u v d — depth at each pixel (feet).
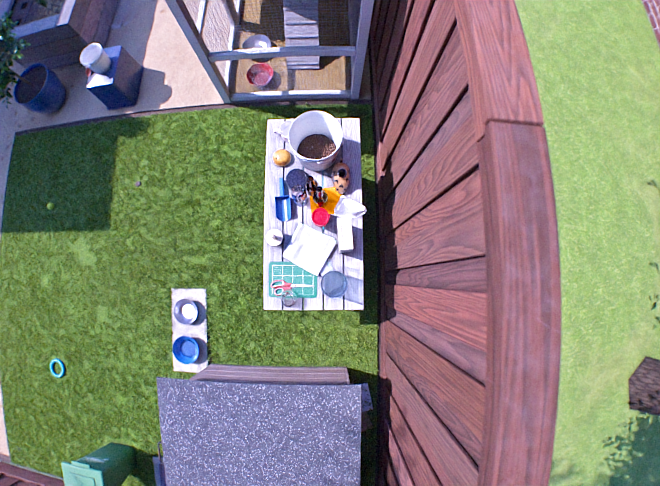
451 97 3.127
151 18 8.796
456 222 3.160
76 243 8.079
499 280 2.038
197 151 8.265
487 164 2.327
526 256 1.999
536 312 1.963
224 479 5.491
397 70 5.528
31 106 7.527
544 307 1.965
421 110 4.401
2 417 7.533
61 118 8.472
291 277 5.506
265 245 5.565
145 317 7.835
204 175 8.247
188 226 8.117
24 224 8.140
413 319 5.076
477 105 2.416
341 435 5.593
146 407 7.630
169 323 7.801
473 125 2.660
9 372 7.614
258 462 5.534
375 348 7.821
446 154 3.381
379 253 8.115
